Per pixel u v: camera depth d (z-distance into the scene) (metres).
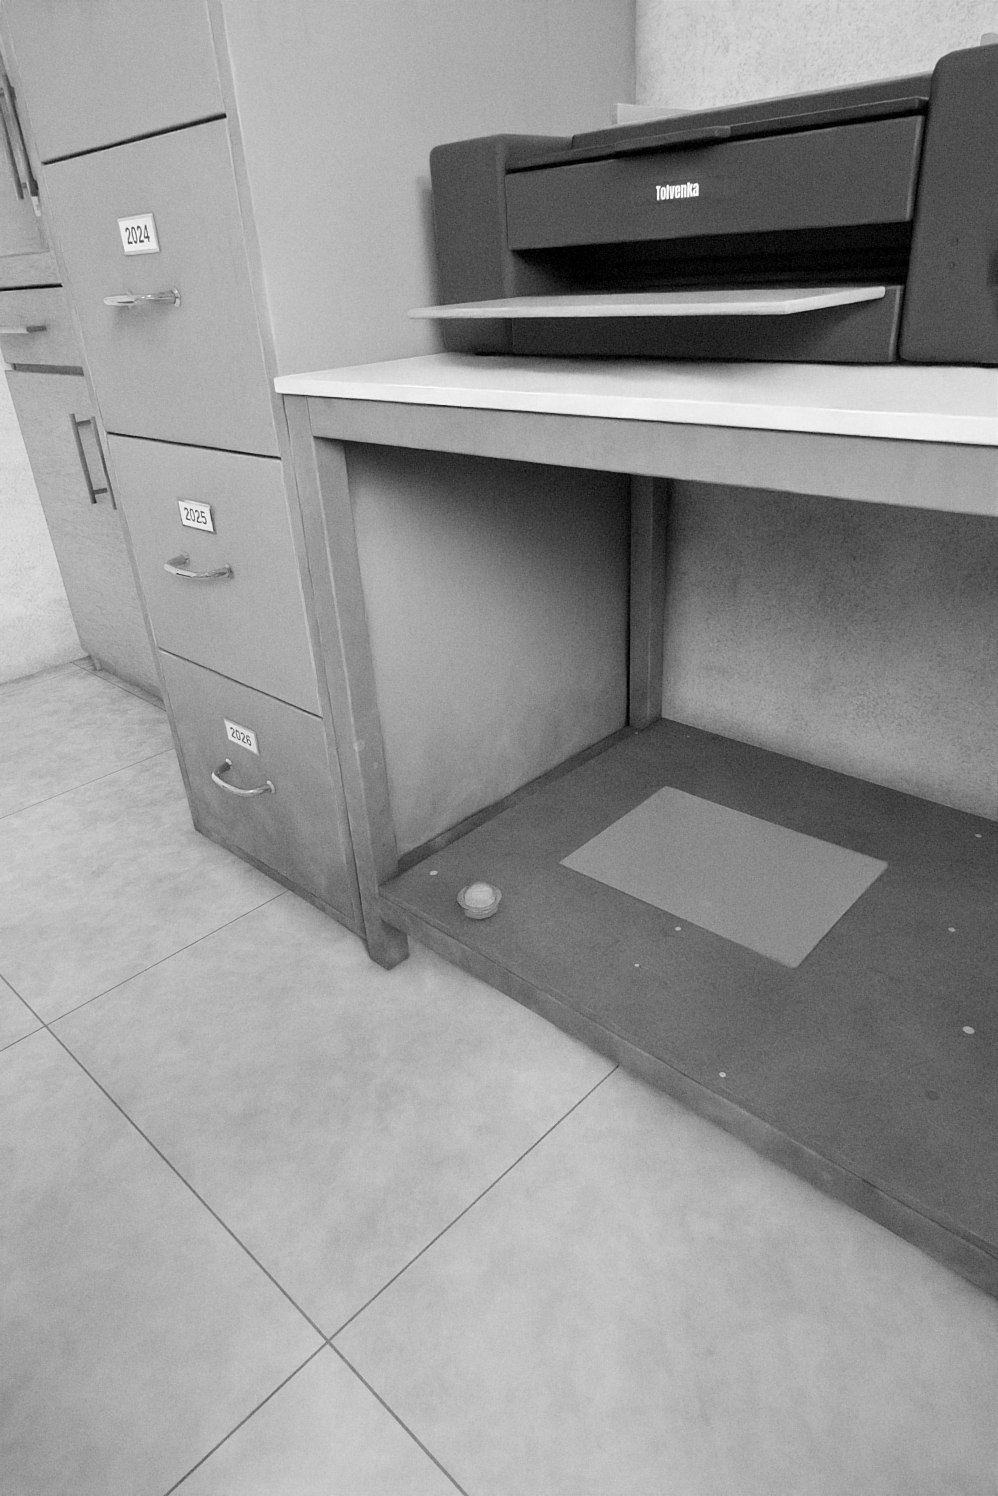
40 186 1.181
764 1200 0.933
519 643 1.389
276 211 0.934
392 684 1.227
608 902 1.147
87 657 2.413
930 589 1.220
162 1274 0.900
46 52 1.062
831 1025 0.947
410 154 1.025
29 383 1.939
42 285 1.786
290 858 1.402
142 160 1.012
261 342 0.988
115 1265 0.911
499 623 1.344
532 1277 0.876
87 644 2.258
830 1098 0.866
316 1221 0.941
